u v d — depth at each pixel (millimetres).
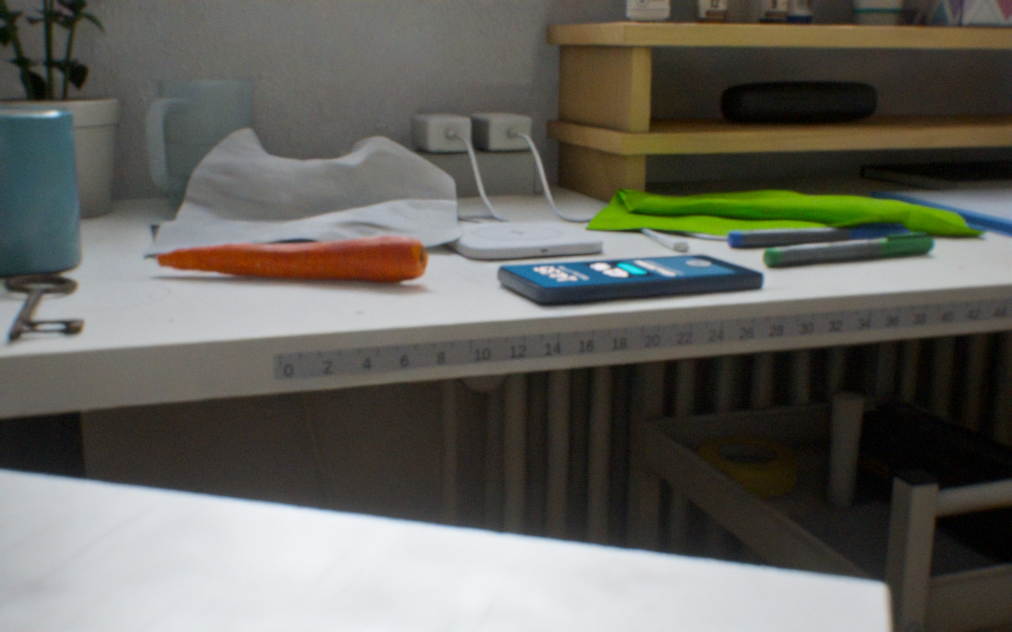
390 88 1104
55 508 366
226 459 1131
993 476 893
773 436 1140
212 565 327
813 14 1234
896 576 743
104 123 913
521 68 1141
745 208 918
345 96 1091
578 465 1195
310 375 579
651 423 1081
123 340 557
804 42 1012
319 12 1067
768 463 1026
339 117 1094
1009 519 867
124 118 1032
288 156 1086
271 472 1148
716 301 653
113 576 320
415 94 1113
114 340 557
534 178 1092
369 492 1187
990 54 1319
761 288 688
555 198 1070
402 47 1099
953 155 1333
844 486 991
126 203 1011
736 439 1087
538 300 636
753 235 816
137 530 350
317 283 690
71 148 709
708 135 1005
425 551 337
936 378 1258
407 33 1097
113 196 1043
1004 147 1354
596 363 631
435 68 1113
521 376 1089
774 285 697
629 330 633
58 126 693
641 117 986
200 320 597
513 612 302
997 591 793
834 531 917
